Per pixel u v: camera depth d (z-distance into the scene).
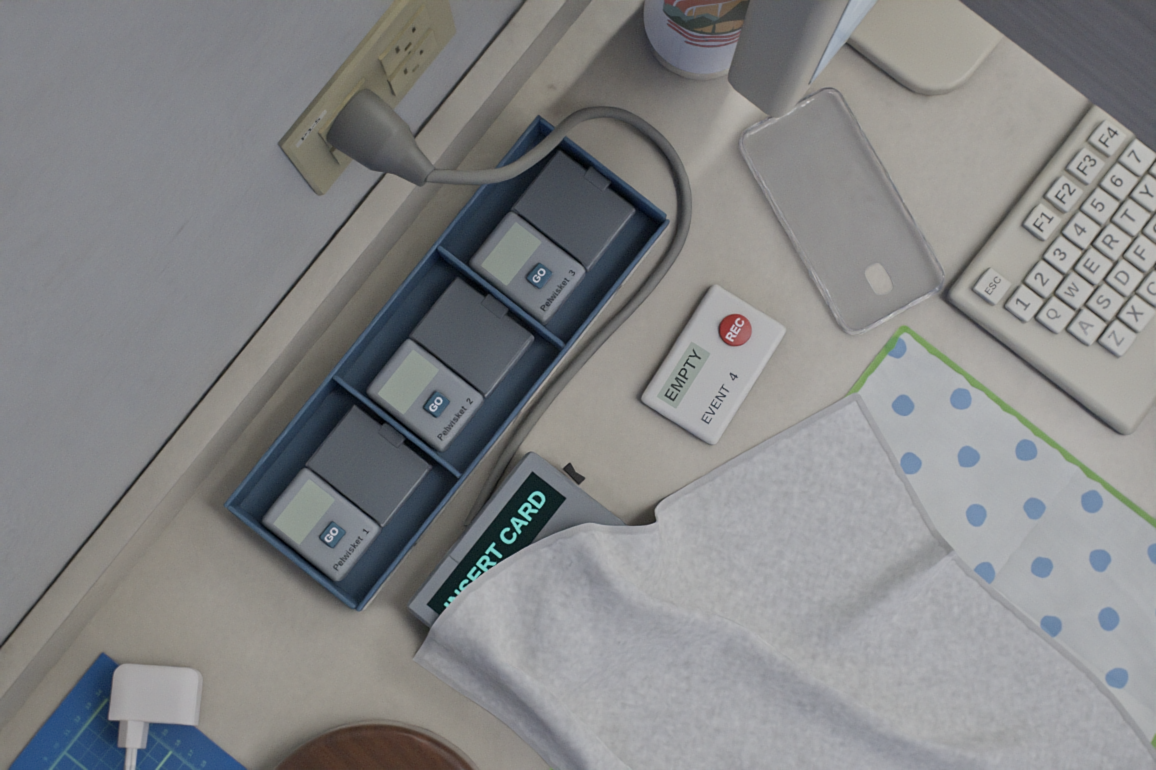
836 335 1.073
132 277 0.764
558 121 1.084
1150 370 1.055
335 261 1.016
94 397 0.835
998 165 1.082
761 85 0.932
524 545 1.027
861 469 1.064
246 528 1.063
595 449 1.067
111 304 0.764
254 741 1.052
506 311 1.051
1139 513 1.062
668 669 1.052
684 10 0.958
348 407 1.066
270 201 0.866
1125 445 1.067
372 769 1.018
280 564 1.061
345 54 0.809
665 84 1.086
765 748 1.049
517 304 1.055
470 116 1.024
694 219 1.079
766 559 1.059
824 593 1.057
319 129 0.836
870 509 1.061
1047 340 1.057
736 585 1.058
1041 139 1.083
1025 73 1.087
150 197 0.715
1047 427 1.068
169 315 0.849
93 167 0.642
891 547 1.059
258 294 0.967
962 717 1.050
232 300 0.929
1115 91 0.526
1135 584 1.059
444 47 0.951
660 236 1.064
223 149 0.753
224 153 0.757
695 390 1.059
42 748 1.049
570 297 1.072
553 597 1.019
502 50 1.027
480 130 1.066
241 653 1.056
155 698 1.021
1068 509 1.063
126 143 0.654
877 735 1.034
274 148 0.813
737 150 1.083
